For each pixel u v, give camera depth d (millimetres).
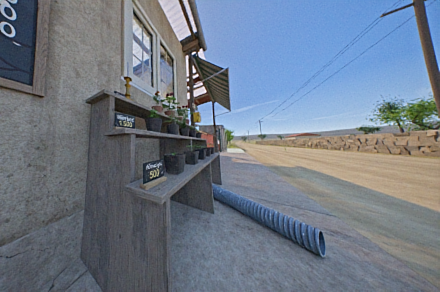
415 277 472
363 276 463
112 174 437
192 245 570
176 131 788
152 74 1206
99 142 518
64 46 544
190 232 650
